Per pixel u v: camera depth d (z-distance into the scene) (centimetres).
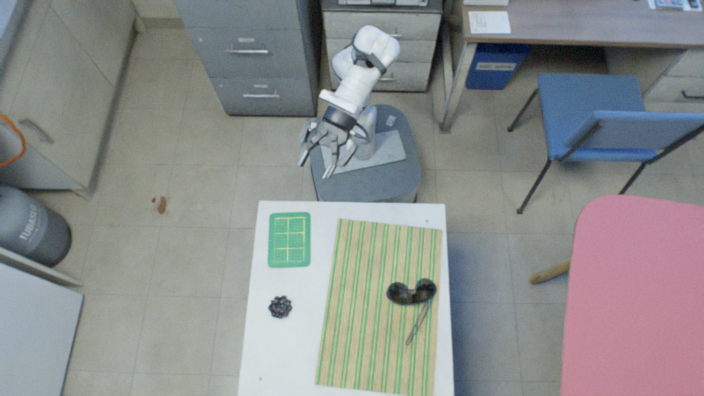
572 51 267.5
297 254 145.6
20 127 171.9
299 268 144.3
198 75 259.4
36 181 208.7
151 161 238.7
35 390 176.3
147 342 204.4
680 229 147.2
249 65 205.7
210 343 204.5
